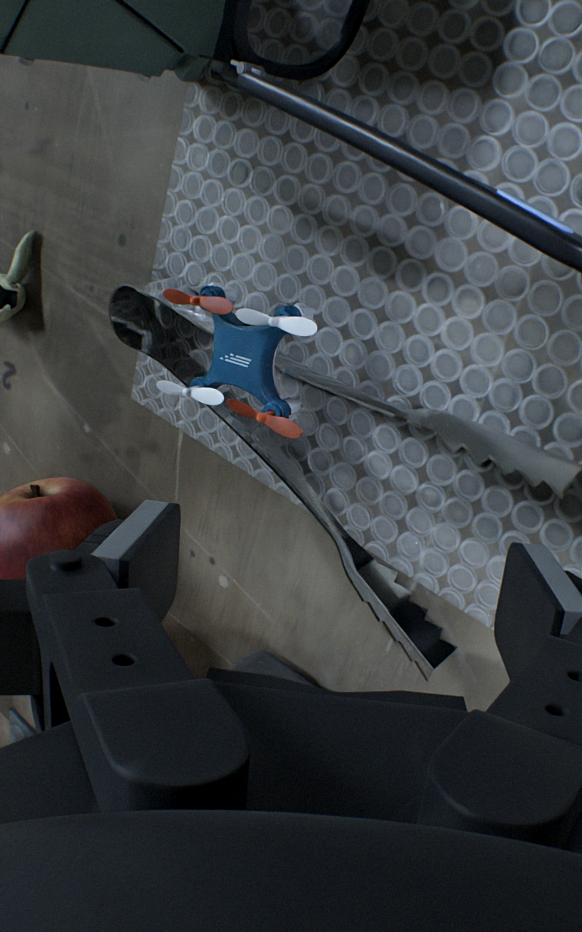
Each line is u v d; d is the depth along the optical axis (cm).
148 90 27.1
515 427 22.7
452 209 21.8
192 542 33.1
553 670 8.0
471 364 22.9
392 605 26.3
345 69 22.3
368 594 26.0
